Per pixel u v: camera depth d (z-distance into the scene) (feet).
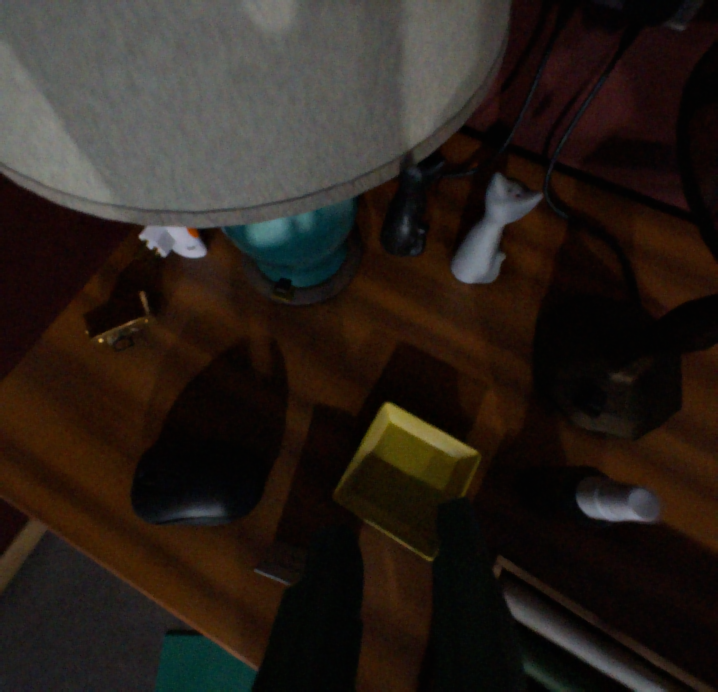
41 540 3.145
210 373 1.069
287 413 1.034
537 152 1.363
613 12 0.949
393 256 1.196
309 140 0.354
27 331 2.279
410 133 0.404
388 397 1.050
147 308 1.068
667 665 0.774
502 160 1.324
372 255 1.197
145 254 1.194
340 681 0.363
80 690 2.820
